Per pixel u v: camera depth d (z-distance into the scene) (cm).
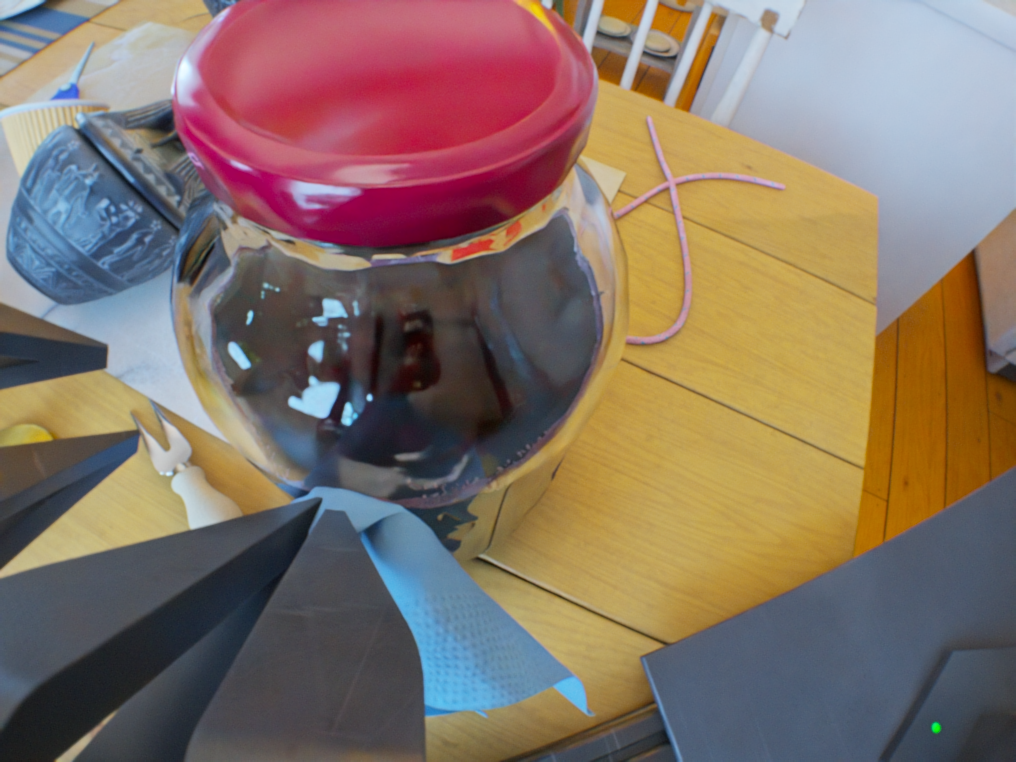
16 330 11.8
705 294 44.9
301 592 6.6
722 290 45.3
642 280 44.9
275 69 10.4
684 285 45.1
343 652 5.3
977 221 83.3
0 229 41.2
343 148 9.3
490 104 10.4
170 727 6.7
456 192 9.4
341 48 11.0
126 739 6.4
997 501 33.8
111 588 5.6
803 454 38.4
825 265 48.4
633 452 37.2
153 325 38.1
